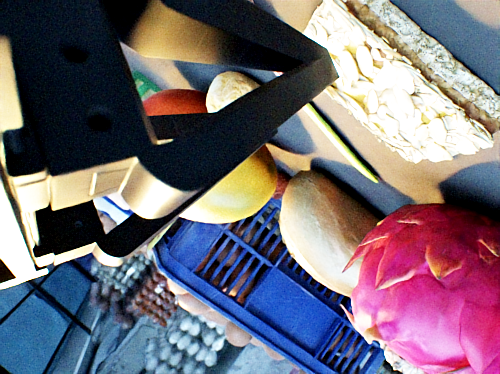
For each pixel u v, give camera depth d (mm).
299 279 592
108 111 62
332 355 618
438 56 138
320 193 333
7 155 54
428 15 131
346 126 247
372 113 176
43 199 67
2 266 141
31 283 5584
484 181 197
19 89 60
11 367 3877
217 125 71
